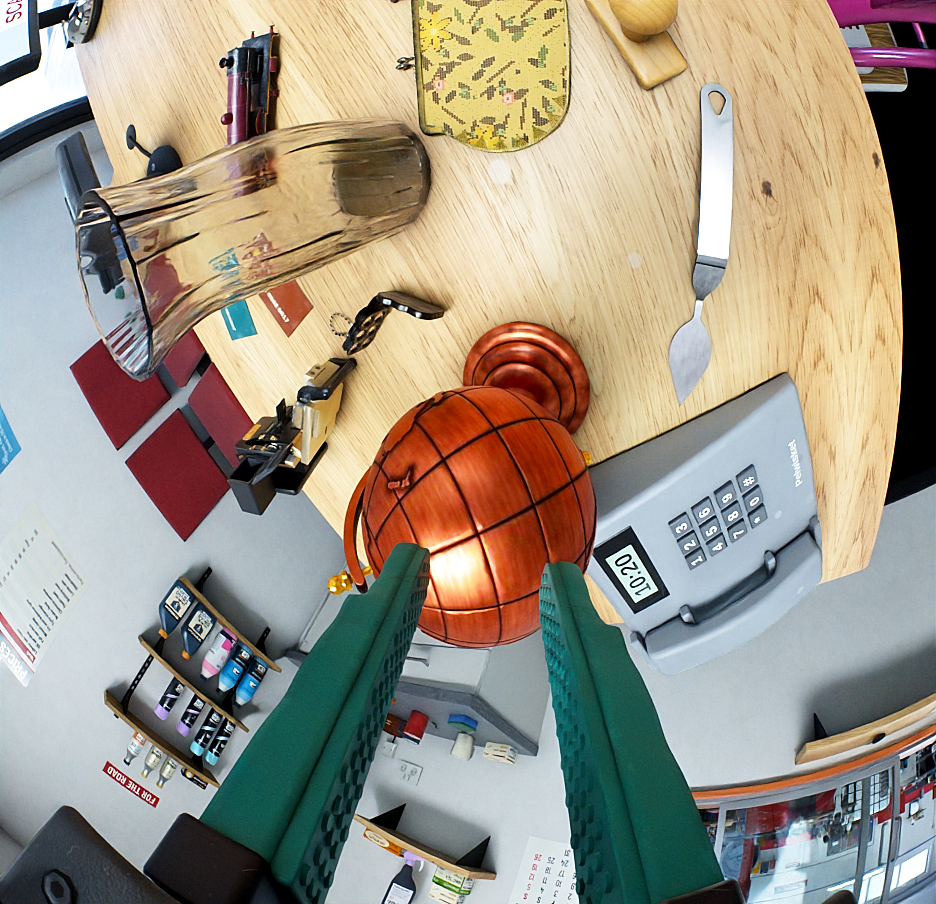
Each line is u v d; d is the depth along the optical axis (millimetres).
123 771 797
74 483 1016
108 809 634
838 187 128
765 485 228
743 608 244
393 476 161
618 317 239
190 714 1124
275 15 167
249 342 373
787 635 975
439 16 152
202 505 1486
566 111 177
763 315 197
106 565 1077
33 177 726
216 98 218
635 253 212
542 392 263
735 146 150
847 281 155
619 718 52
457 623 153
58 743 585
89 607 955
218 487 1562
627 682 61
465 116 189
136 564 1202
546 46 151
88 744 713
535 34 148
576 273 233
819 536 229
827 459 223
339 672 58
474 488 146
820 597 966
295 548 1943
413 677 1220
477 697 1056
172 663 1210
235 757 1281
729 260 189
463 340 290
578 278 234
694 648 262
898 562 763
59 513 928
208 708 1275
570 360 260
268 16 168
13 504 729
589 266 227
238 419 1386
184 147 253
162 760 980
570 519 156
